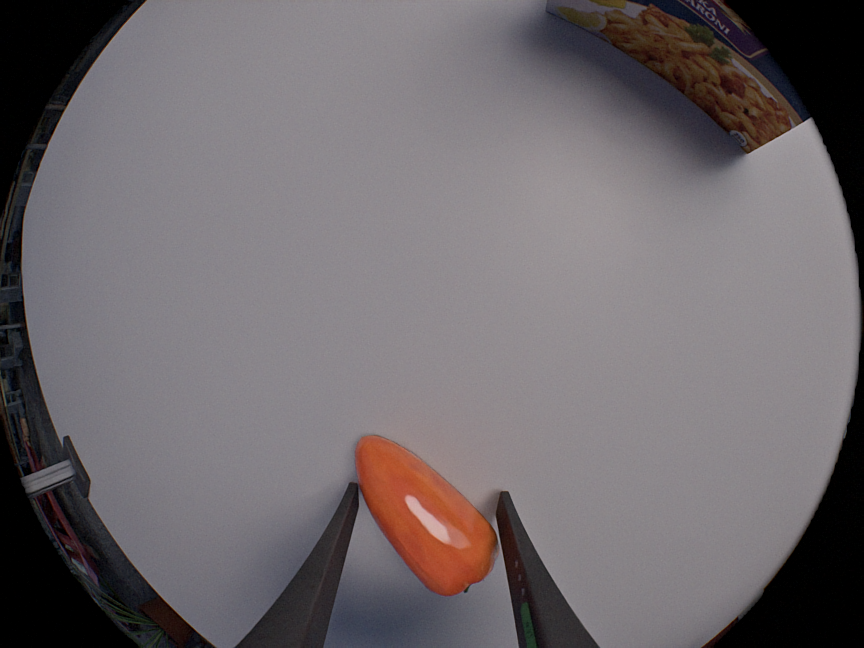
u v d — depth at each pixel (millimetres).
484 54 133
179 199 165
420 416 149
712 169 118
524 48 129
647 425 132
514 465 143
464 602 152
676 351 128
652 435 132
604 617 139
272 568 173
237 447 168
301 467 161
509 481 144
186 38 163
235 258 160
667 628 130
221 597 190
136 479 194
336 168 148
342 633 170
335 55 144
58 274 206
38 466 1508
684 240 124
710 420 126
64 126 219
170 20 168
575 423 138
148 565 213
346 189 148
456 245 142
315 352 155
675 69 104
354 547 160
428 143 140
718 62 75
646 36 97
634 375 132
